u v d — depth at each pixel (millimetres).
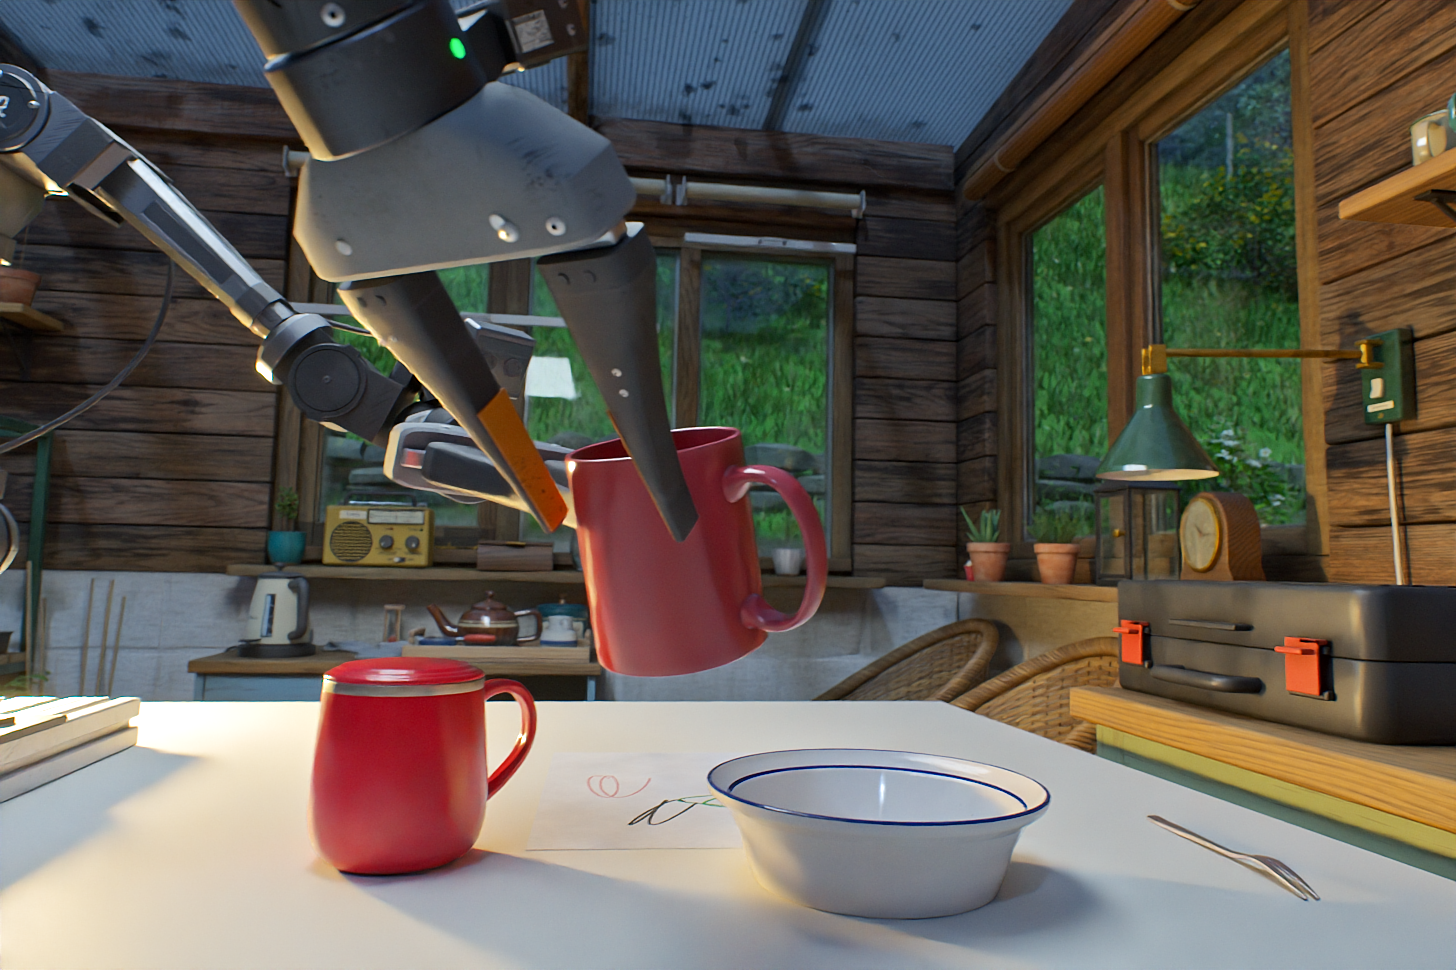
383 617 2560
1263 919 474
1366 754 703
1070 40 2236
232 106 2596
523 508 527
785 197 2755
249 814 628
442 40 303
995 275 2678
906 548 2777
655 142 2752
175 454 2526
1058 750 922
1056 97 2143
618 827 615
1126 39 1875
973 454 2713
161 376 2537
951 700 2181
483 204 312
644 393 359
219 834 581
